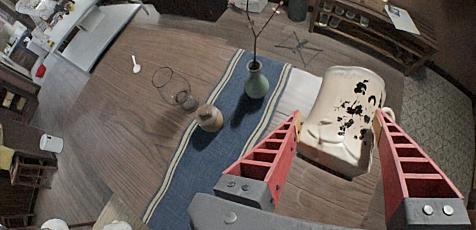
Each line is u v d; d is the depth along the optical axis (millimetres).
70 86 1932
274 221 57
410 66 1081
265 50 1475
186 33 1722
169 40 687
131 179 513
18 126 1276
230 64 585
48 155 1437
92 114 647
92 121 630
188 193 471
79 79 1919
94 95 680
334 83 135
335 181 418
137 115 588
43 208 1371
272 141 113
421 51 932
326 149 116
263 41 1511
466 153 823
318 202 409
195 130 528
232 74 570
